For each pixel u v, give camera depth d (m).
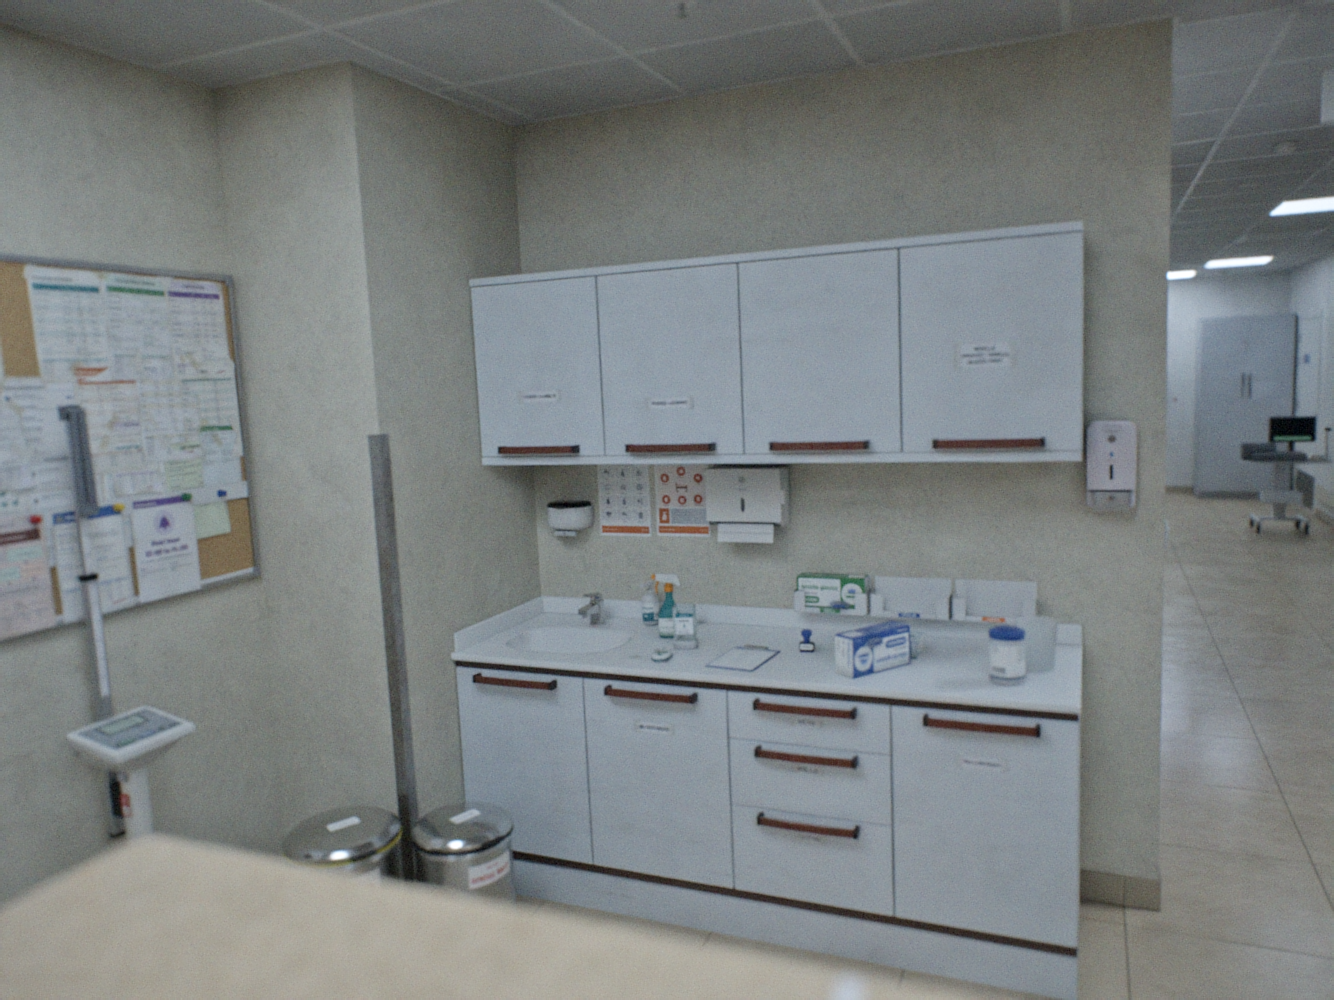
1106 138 2.885
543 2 2.477
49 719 2.574
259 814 3.230
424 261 3.163
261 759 3.236
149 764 2.850
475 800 3.367
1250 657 5.645
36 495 2.521
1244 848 3.469
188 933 1.033
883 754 2.786
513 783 3.295
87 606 2.529
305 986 0.932
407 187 3.081
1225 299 12.059
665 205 3.445
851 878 2.865
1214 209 6.528
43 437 2.538
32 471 2.511
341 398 3.005
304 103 2.918
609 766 3.139
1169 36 2.791
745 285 3.008
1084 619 3.080
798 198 3.260
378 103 2.953
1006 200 3.013
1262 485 11.638
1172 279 12.237
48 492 2.550
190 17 2.483
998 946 2.741
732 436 3.088
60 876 2.605
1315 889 3.185
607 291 3.192
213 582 3.028
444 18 2.564
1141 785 3.077
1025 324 2.711
